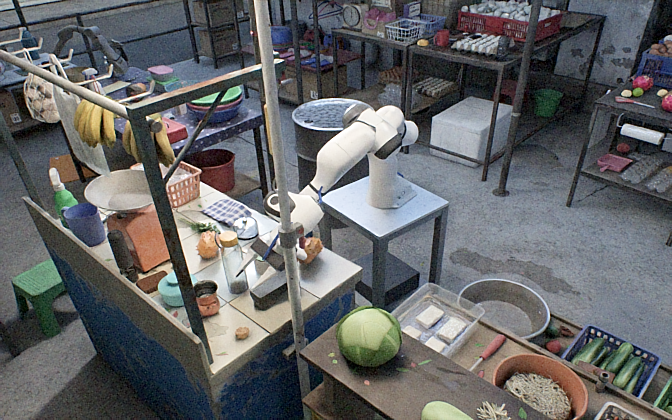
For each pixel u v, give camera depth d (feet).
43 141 14.728
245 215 6.654
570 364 5.131
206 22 19.109
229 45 19.885
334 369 4.395
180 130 8.913
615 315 8.484
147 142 3.356
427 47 11.698
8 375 7.817
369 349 4.162
